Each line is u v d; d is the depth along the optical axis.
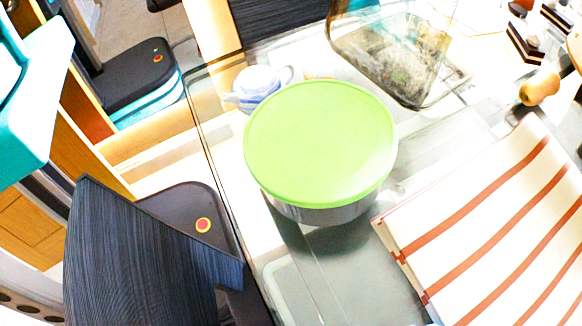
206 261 0.546
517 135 0.412
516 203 0.362
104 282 0.303
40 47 0.396
